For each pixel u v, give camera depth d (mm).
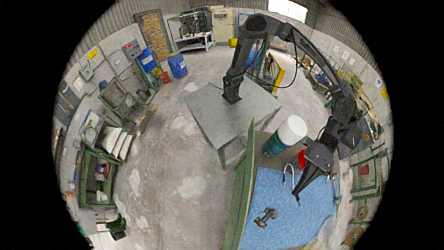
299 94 1688
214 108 490
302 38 90
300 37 92
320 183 268
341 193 722
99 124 704
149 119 1543
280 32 111
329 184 254
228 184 1065
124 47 619
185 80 1970
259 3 1436
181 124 1443
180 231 800
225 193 1021
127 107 1213
